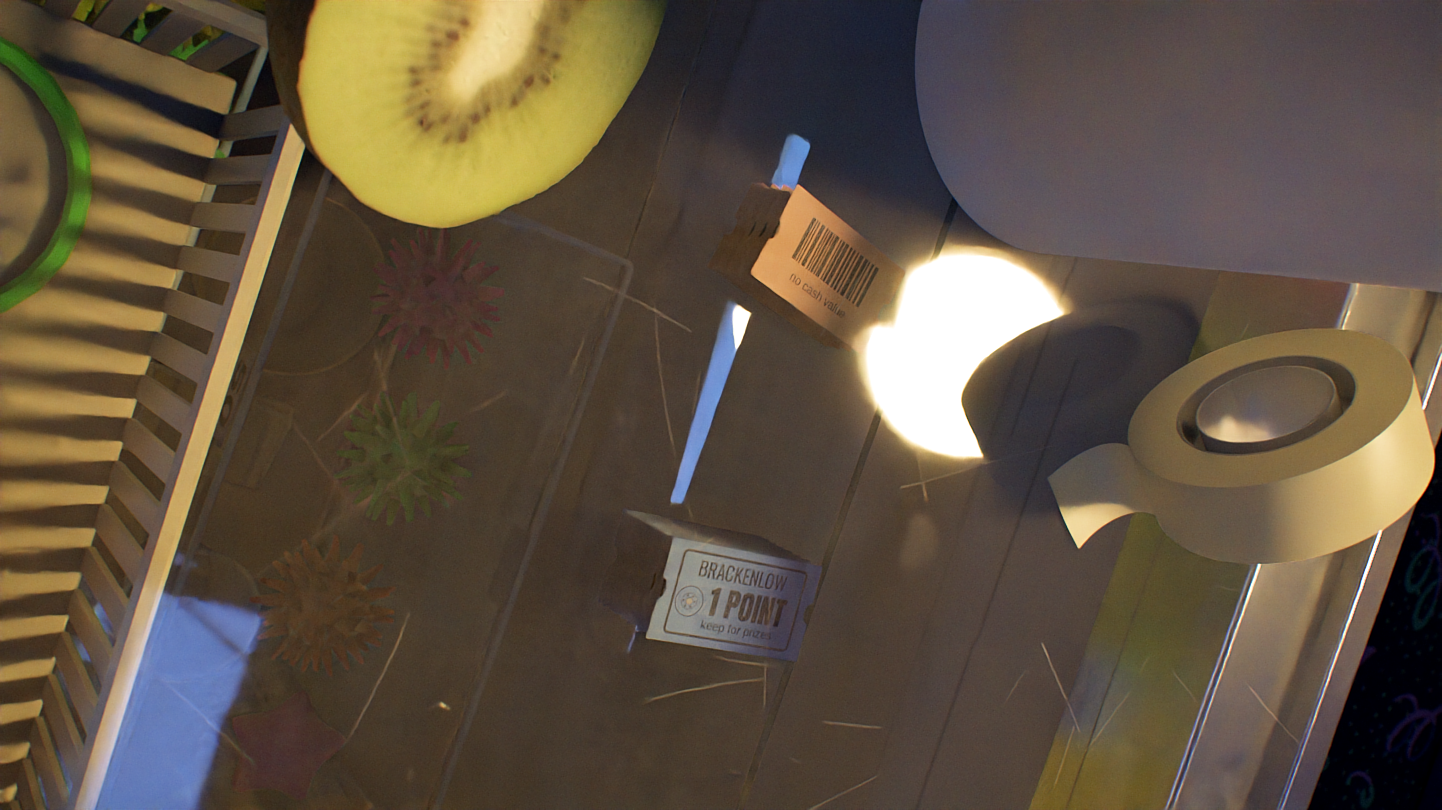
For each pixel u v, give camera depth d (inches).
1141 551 14.18
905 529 17.96
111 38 12.09
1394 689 79.45
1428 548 78.72
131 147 12.33
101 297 12.42
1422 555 78.54
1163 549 13.86
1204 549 10.42
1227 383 11.02
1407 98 6.43
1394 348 10.39
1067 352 16.45
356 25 6.32
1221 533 10.17
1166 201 8.21
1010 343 17.35
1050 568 15.63
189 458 10.91
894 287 15.91
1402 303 13.34
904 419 18.68
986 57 8.99
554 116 7.39
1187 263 8.99
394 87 6.64
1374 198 6.92
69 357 12.37
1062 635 15.18
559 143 7.54
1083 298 16.51
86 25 11.99
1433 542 78.87
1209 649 13.06
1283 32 6.94
